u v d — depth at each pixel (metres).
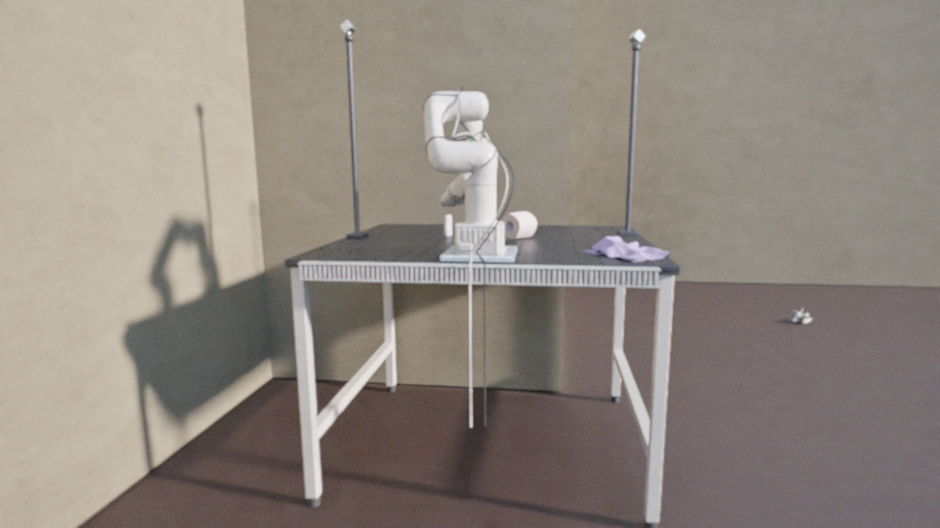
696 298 4.008
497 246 1.410
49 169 1.401
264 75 2.294
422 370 2.444
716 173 4.353
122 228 1.643
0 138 1.275
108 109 1.582
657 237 4.500
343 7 2.203
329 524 1.523
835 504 1.601
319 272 1.420
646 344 3.007
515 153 2.221
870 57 4.069
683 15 4.178
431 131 1.437
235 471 1.786
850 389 2.405
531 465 1.814
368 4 2.189
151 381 1.775
